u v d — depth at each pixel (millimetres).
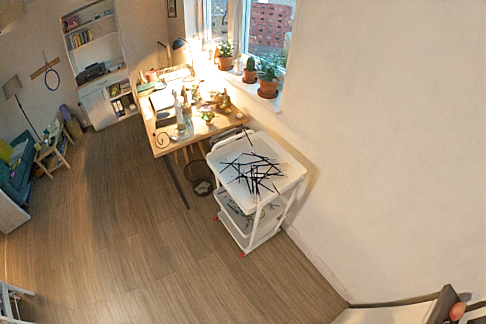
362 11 327
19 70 746
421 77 288
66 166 1532
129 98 2381
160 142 917
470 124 199
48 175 1356
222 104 1126
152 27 1903
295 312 920
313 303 959
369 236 650
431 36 204
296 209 1120
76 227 1129
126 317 745
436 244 349
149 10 1681
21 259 594
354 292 850
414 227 436
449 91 229
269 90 888
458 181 265
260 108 1011
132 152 1839
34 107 1264
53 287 638
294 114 799
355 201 672
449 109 247
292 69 684
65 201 1277
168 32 2055
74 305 633
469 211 230
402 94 361
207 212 1437
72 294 694
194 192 1493
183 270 1093
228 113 1124
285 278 1100
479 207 194
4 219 595
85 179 1513
